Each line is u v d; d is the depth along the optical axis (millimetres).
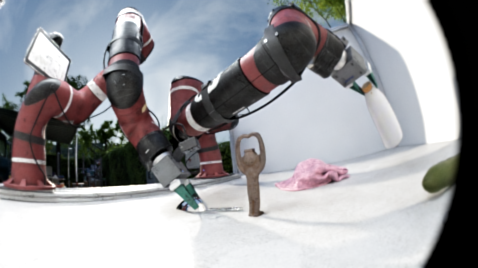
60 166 6948
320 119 921
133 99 332
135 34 410
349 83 275
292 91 1082
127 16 451
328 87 881
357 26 590
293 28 185
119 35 382
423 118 170
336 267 63
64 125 2616
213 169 953
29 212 211
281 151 1111
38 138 378
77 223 226
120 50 350
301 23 183
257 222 223
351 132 751
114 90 317
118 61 334
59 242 136
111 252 144
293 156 1041
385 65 432
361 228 92
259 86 264
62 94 437
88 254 128
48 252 103
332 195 242
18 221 147
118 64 330
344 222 125
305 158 975
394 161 245
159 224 262
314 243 113
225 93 307
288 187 413
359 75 236
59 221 214
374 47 487
